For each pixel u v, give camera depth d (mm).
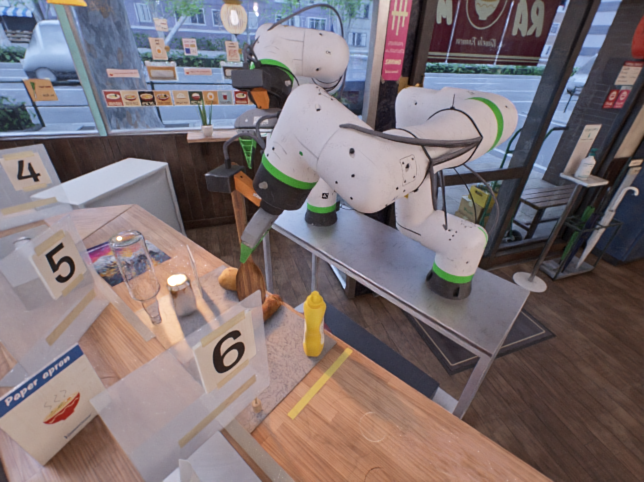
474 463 635
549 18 1902
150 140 2502
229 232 2997
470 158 581
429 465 628
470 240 927
